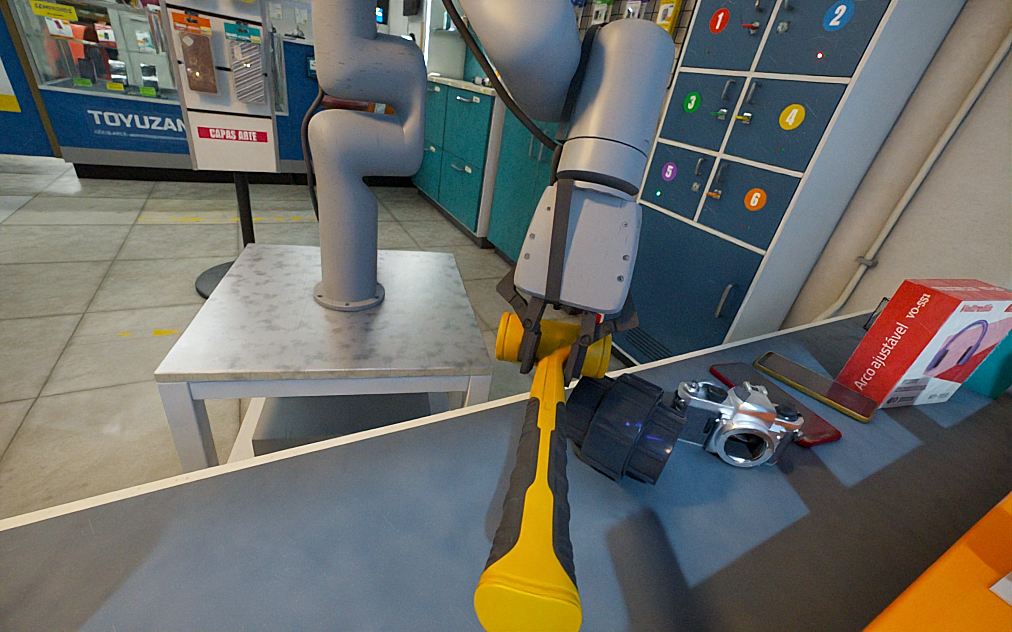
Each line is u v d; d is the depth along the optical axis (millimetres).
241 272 795
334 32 560
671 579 367
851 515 460
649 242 1467
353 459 428
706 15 1206
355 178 650
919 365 618
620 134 345
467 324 753
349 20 557
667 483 461
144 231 2084
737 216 1187
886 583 397
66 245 1848
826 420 605
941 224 1042
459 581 340
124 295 1584
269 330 650
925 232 1067
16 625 280
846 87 949
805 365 737
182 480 381
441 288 860
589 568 365
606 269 361
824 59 976
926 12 928
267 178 3043
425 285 861
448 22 2733
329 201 658
